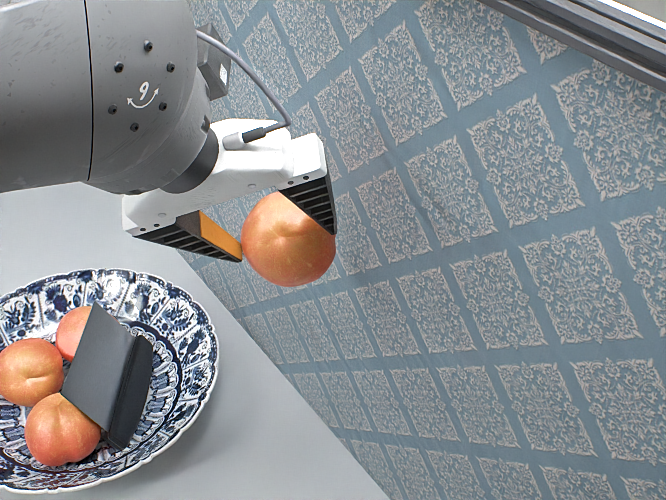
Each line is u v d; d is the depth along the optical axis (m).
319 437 0.977
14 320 1.058
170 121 0.387
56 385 0.971
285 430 0.985
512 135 0.506
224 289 1.118
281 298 0.950
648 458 0.518
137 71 0.346
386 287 0.722
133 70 0.344
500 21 0.476
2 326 1.047
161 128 0.382
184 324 1.050
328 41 0.642
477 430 0.687
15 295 1.065
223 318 1.130
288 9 0.675
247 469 0.943
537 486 0.642
